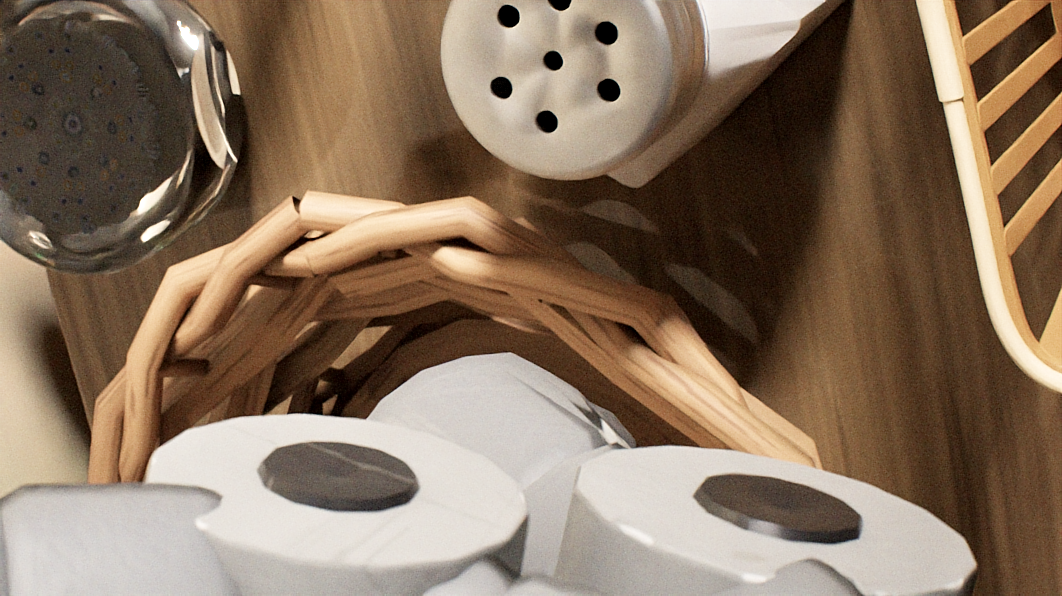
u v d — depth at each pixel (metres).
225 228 0.424
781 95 0.351
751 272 0.364
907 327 0.351
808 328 0.361
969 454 0.351
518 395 0.090
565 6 0.354
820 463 0.367
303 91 0.404
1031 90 0.326
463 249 0.326
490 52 0.276
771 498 0.075
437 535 0.066
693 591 0.067
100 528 0.064
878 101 0.342
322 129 0.404
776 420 0.335
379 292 0.362
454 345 0.391
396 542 0.065
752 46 0.287
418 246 0.330
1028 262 0.335
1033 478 0.345
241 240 0.346
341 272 0.342
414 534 0.066
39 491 0.065
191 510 0.066
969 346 0.345
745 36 0.286
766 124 0.355
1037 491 0.345
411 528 0.066
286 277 0.356
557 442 0.084
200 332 0.357
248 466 0.071
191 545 0.064
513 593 0.064
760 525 0.071
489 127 0.280
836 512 0.073
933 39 0.254
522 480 0.083
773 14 0.288
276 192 0.414
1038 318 0.337
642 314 0.310
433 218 0.324
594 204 0.377
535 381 0.093
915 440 0.356
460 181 0.391
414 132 0.393
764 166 0.357
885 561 0.069
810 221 0.355
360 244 0.330
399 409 0.094
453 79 0.280
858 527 0.072
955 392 0.349
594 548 0.071
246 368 0.373
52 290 0.454
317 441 0.073
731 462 0.080
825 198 0.352
